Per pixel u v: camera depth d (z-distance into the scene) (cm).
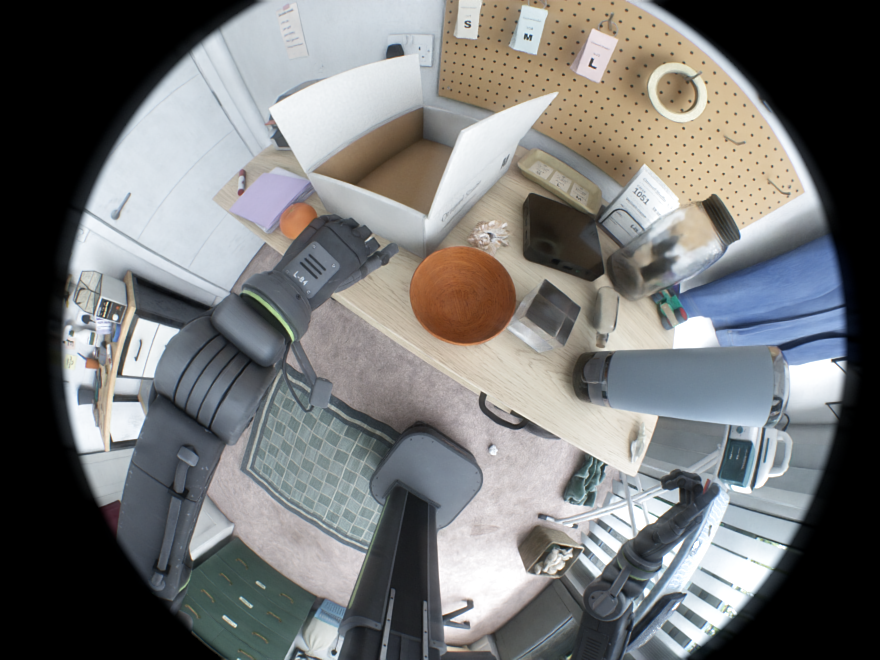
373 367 108.5
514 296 22.3
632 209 27.3
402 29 14.6
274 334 10.3
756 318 19.9
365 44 18.4
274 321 11.0
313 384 15.4
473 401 111.1
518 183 33.4
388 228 24.6
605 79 13.4
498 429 109.6
